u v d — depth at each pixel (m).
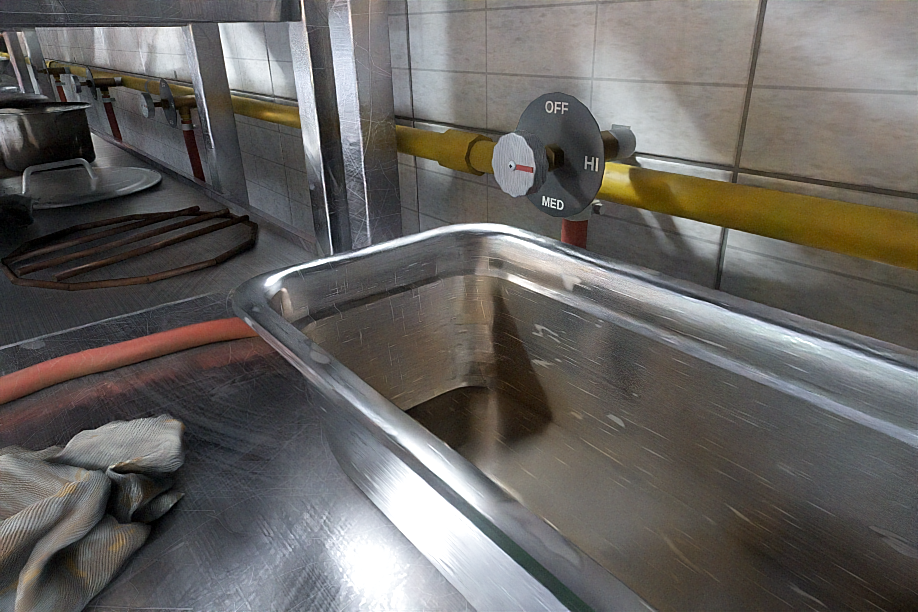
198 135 1.333
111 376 0.424
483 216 0.644
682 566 0.260
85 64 2.072
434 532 0.240
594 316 0.321
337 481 0.318
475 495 0.163
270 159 1.055
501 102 0.577
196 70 0.863
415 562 0.269
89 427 0.369
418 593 0.255
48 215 0.884
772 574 0.256
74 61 2.208
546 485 0.307
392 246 0.354
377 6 0.535
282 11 0.575
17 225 0.823
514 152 0.352
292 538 0.284
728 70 0.405
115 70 1.769
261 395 0.396
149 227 0.819
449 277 0.375
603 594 0.134
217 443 0.351
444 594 0.254
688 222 0.457
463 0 0.580
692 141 0.437
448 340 0.383
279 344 0.248
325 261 0.332
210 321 0.461
